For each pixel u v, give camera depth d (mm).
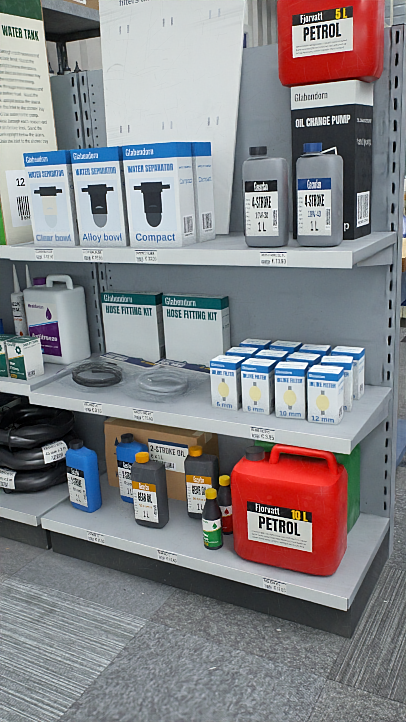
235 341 2045
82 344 2226
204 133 1859
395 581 1889
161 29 1880
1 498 2207
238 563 1775
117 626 1768
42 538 2138
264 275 1937
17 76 1887
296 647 1655
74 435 2330
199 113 1858
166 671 1600
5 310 2482
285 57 1553
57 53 3482
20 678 1604
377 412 1710
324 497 1617
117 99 1981
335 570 1692
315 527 1648
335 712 1454
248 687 1537
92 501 2062
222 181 1853
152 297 2077
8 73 1860
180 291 2090
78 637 1734
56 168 1752
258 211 1516
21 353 2031
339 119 1534
